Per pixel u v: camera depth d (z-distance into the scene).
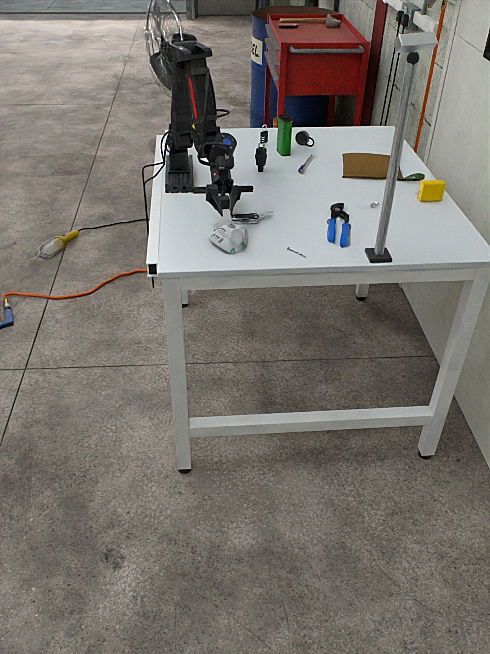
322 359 2.534
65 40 6.824
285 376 2.445
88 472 2.053
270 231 1.717
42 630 1.633
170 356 1.730
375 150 2.205
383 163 2.060
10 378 2.416
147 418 2.253
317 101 3.947
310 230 1.725
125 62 6.129
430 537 1.872
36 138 4.460
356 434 2.203
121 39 6.893
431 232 1.724
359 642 1.618
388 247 1.655
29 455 2.108
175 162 1.936
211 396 2.349
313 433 2.204
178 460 2.011
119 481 2.025
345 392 2.376
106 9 8.225
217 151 1.662
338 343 2.616
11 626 1.640
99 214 3.528
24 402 2.311
